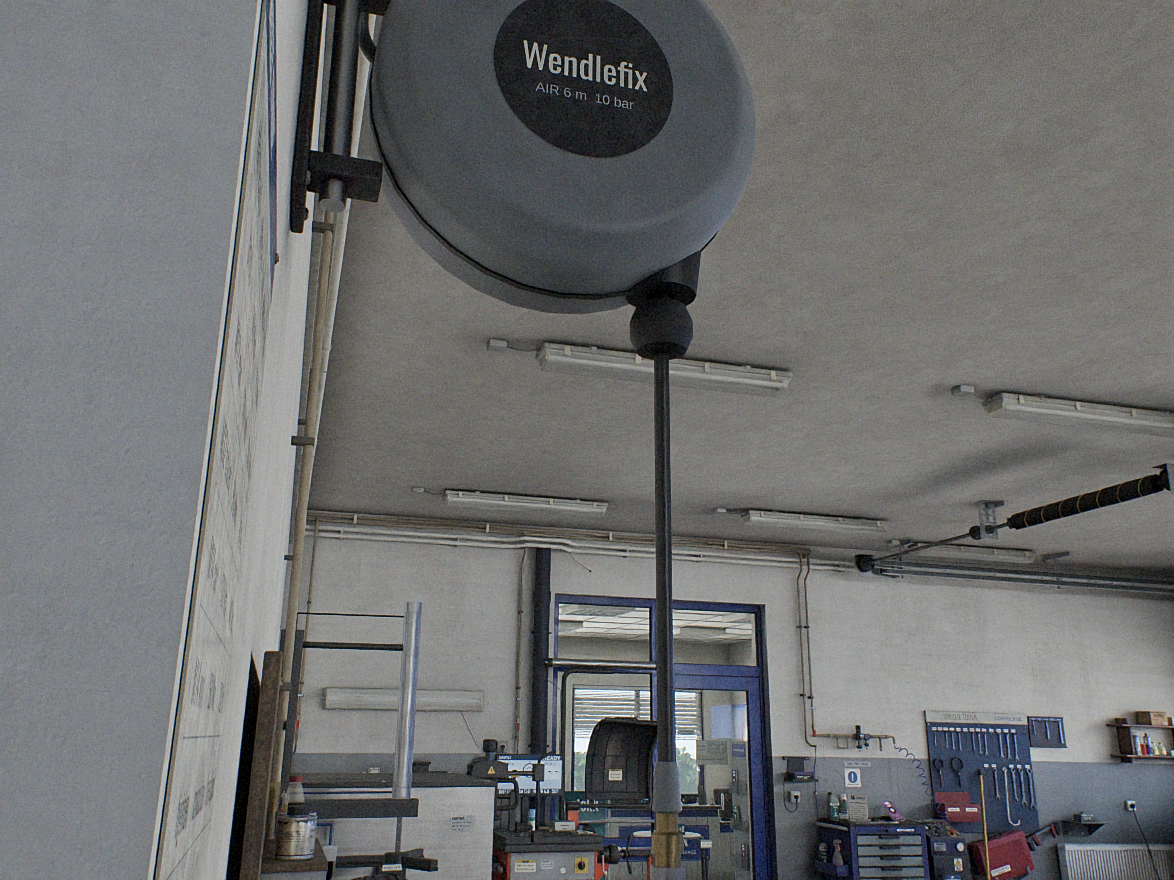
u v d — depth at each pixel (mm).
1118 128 2942
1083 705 9686
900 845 8199
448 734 7925
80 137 320
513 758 7642
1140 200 3327
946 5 2458
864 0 2441
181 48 338
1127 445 6032
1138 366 4775
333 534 7988
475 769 5904
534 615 8292
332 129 887
